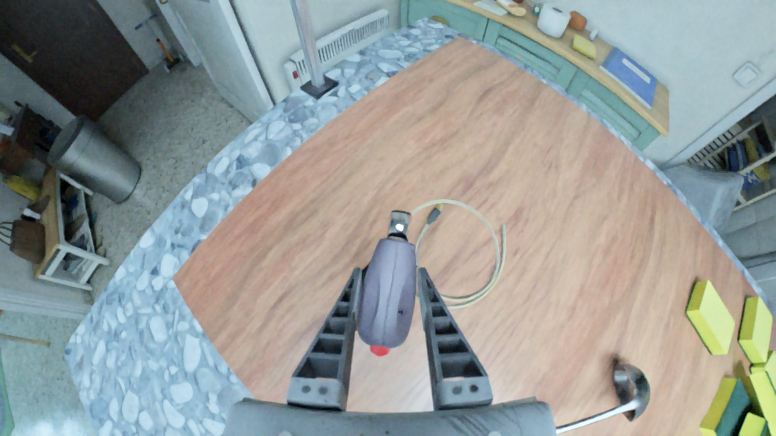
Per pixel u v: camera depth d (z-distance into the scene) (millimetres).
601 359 305
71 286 1052
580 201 406
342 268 373
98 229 1385
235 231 395
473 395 98
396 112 477
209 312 346
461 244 382
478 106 484
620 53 715
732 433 179
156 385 297
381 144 449
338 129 464
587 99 772
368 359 327
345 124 468
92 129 1041
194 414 286
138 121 1808
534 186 417
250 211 408
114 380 290
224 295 357
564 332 327
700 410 236
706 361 270
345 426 85
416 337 337
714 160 1223
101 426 251
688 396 252
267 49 827
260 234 393
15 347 954
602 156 446
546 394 295
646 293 337
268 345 332
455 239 385
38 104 1245
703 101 580
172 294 358
